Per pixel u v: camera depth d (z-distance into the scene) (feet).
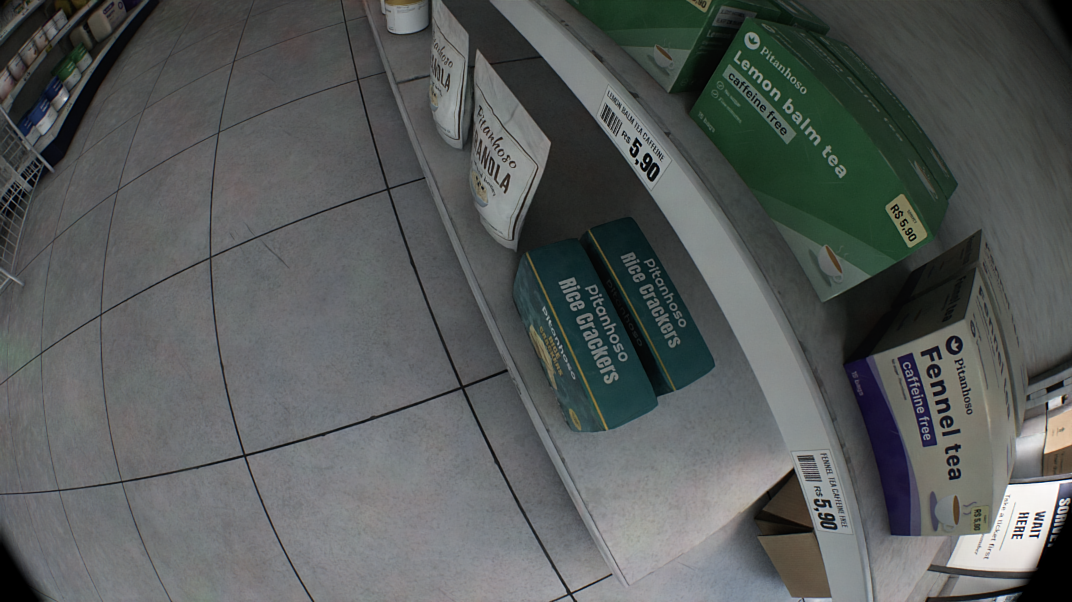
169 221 1.951
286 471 1.506
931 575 1.184
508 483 1.669
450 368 1.877
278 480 1.474
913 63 0.560
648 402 1.037
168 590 0.871
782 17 0.520
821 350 0.463
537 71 2.200
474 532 1.536
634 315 1.145
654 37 0.603
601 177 1.878
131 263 1.762
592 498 1.254
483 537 1.530
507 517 1.591
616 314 1.141
